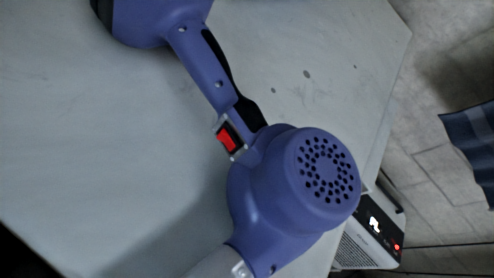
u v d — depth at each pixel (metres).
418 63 0.746
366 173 0.390
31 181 0.166
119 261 0.175
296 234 0.181
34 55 0.194
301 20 0.415
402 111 0.845
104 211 0.181
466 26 0.649
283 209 0.165
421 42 0.714
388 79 0.506
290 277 0.238
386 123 0.478
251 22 0.345
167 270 0.188
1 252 0.756
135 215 0.190
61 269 0.164
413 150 0.901
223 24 0.315
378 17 0.600
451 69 0.715
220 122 0.198
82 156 0.186
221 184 0.236
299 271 0.245
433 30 0.686
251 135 0.188
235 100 0.197
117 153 0.199
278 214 0.170
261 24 0.355
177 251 0.196
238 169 0.198
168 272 0.188
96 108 0.203
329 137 0.189
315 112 0.347
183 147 0.229
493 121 0.605
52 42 0.204
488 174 0.686
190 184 0.220
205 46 0.207
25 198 0.162
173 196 0.209
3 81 0.178
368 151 0.380
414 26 0.701
